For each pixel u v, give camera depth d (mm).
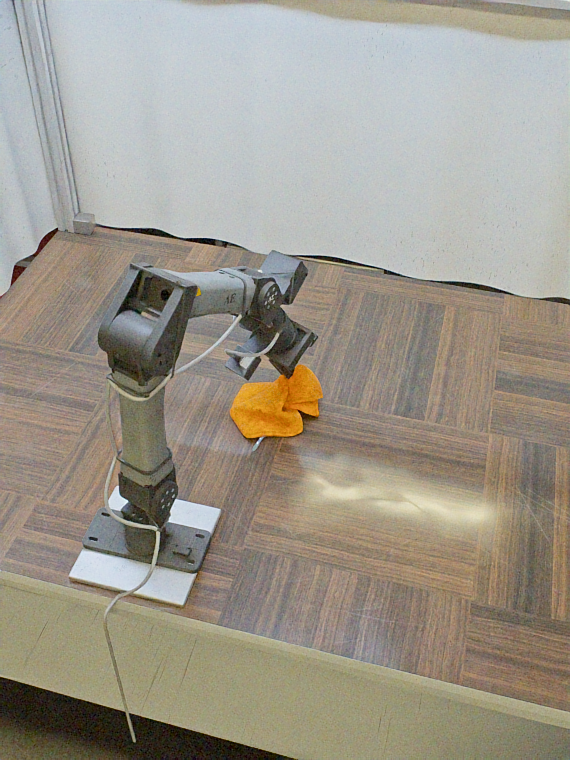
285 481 1370
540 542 1286
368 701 1609
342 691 1624
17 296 1726
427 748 1543
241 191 1776
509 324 1682
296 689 1625
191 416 1477
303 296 1740
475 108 1528
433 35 1455
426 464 1401
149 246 1869
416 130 1581
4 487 1351
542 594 1217
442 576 1238
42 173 1813
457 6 1411
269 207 1771
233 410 1451
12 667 1649
